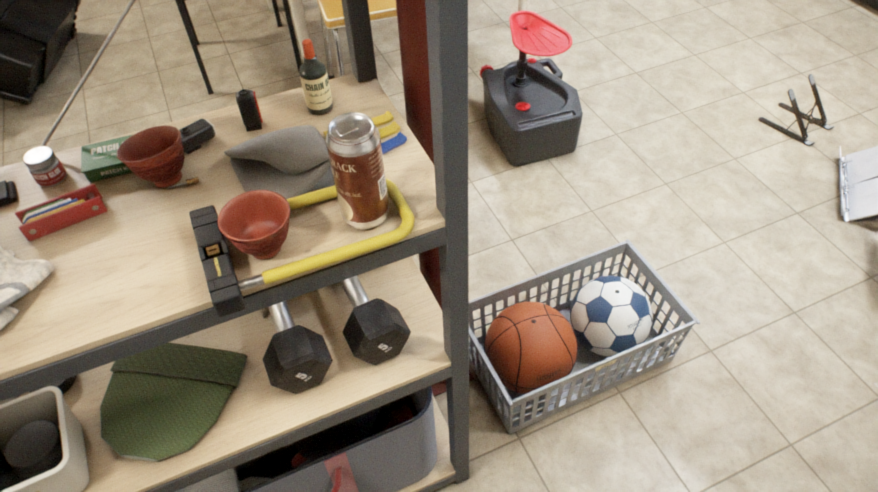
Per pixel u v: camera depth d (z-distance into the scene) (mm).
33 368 757
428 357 1173
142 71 2803
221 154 991
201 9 3152
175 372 1126
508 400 1507
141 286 822
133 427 1063
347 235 874
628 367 1683
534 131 2240
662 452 1624
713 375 1766
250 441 1072
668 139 2434
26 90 2584
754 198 2217
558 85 2398
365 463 1330
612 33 2937
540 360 1573
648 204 2207
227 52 2891
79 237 881
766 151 2378
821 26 2944
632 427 1670
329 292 1276
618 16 3036
